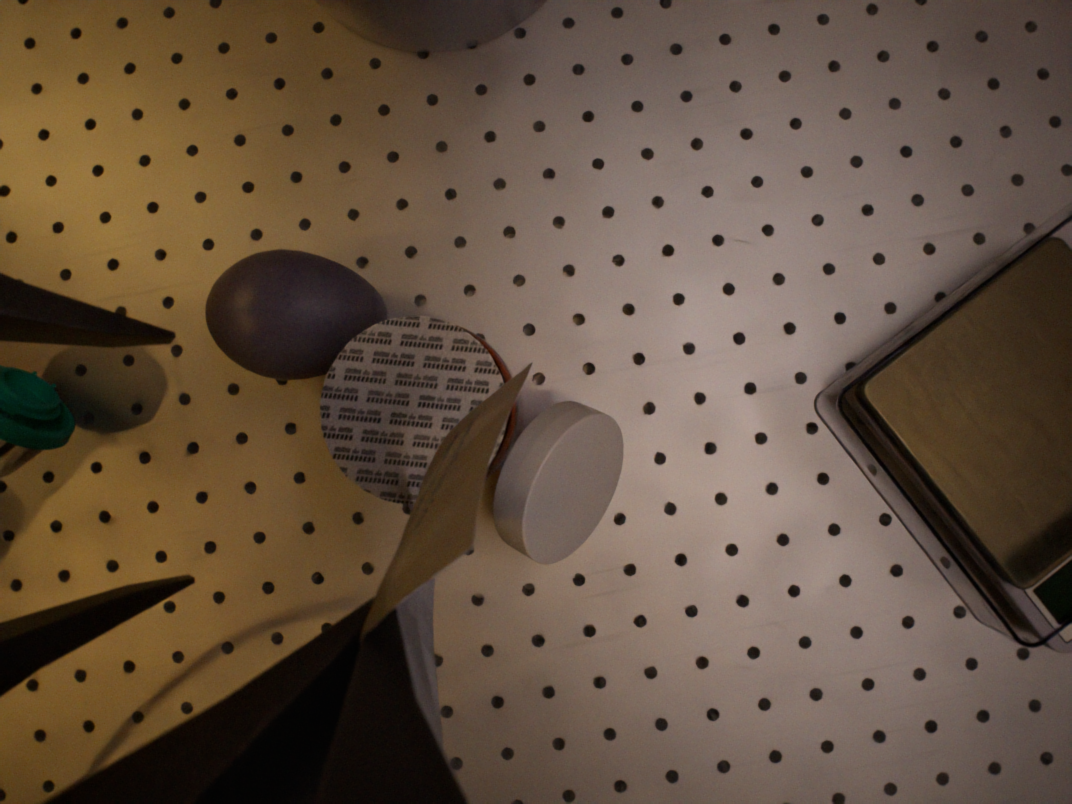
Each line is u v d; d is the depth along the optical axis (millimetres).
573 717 293
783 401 298
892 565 293
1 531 304
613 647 294
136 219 310
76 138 313
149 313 308
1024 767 287
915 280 299
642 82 307
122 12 315
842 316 302
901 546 293
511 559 297
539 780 292
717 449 297
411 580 100
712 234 302
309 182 309
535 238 304
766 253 301
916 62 304
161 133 312
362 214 307
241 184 309
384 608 100
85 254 310
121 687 299
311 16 313
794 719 291
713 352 300
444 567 94
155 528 303
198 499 305
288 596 299
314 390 304
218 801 67
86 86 314
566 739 293
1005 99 302
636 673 293
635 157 305
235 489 302
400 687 85
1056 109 301
